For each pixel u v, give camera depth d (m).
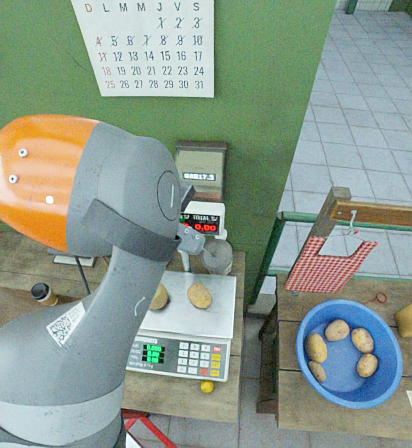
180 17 0.453
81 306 0.208
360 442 1.380
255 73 0.535
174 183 0.242
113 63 0.533
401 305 1.042
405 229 0.966
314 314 0.925
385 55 4.329
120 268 0.203
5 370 0.190
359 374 0.882
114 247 0.202
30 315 0.228
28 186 0.194
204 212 0.657
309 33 0.460
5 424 0.185
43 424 0.190
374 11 5.781
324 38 0.463
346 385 0.882
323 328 1.001
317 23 0.445
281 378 0.910
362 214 0.703
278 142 0.671
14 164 0.193
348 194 0.686
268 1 0.428
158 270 0.234
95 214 0.200
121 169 0.198
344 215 0.715
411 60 4.209
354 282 1.109
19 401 0.187
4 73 0.578
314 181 2.535
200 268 1.077
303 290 1.008
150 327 0.830
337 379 0.895
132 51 0.510
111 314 0.208
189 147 0.678
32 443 0.186
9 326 0.218
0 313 0.970
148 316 0.850
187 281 0.918
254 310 1.724
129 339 0.236
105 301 0.203
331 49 4.456
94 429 0.215
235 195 0.851
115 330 0.214
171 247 0.231
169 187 0.232
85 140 0.207
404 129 3.048
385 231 2.194
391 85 3.694
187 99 0.602
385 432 0.802
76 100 0.624
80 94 0.610
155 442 1.409
